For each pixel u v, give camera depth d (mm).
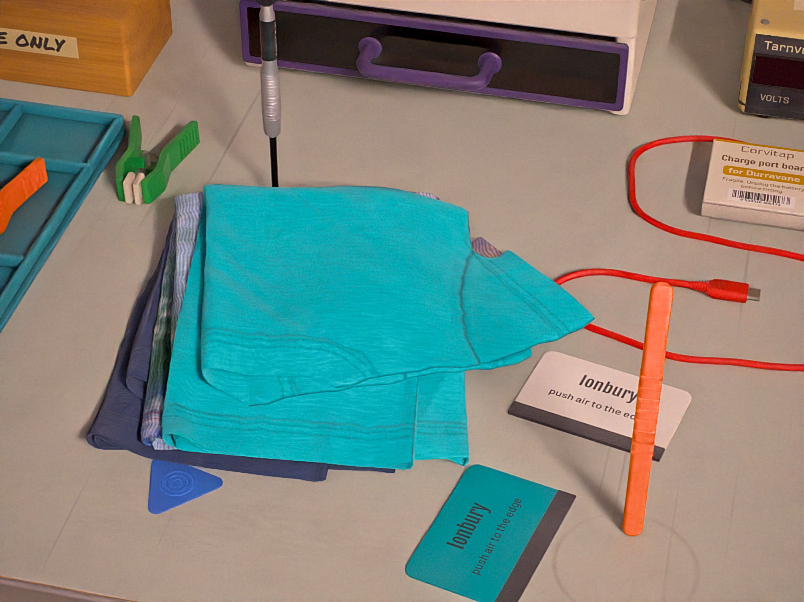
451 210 935
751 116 1044
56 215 949
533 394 855
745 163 981
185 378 832
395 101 1054
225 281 869
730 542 784
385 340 848
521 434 836
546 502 800
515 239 952
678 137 1020
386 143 1020
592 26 1003
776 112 1030
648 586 764
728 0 1147
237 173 997
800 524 793
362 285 875
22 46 1049
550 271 931
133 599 757
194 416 820
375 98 1056
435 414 833
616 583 766
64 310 904
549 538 782
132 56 1045
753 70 1016
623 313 905
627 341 884
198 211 925
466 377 867
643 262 937
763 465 821
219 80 1070
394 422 821
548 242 950
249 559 775
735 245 945
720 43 1106
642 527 782
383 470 812
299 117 1040
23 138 1016
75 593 760
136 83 1058
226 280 870
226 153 1011
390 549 780
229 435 813
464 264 914
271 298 866
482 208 973
